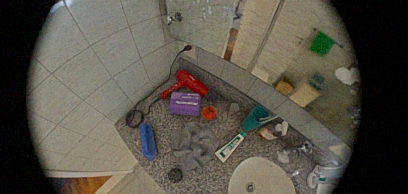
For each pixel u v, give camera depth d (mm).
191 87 531
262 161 443
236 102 515
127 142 410
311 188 260
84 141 352
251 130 458
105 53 283
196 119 491
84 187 740
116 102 433
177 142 425
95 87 311
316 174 292
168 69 619
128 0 234
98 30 223
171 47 529
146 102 537
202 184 331
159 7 332
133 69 422
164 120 483
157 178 337
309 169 315
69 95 234
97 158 466
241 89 465
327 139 248
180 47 554
